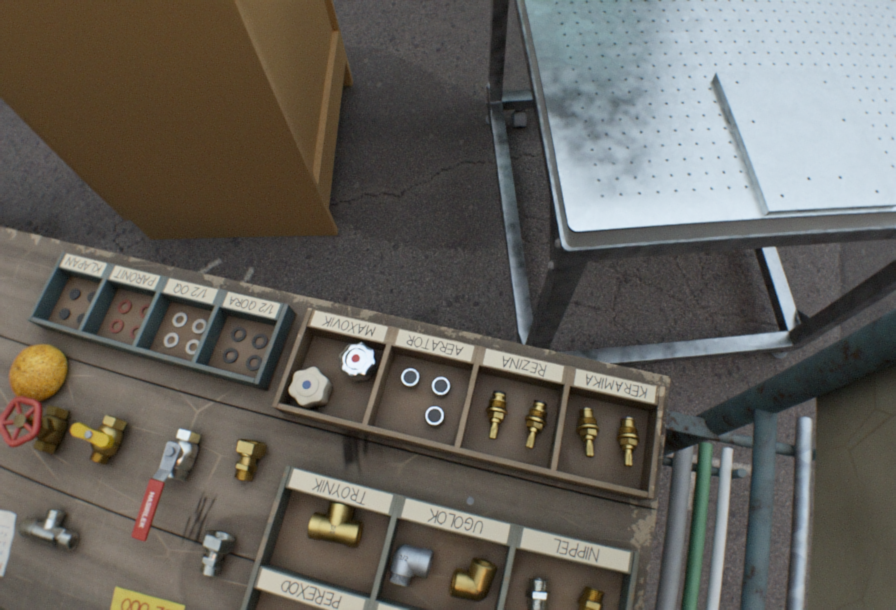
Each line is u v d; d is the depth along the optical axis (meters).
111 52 0.931
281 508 0.540
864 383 0.392
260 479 0.572
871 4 0.853
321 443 0.586
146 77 0.995
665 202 0.689
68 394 0.609
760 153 0.704
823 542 0.395
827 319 1.174
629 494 0.534
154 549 0.543
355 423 0.559
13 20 0.835
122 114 1.086
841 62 0.792
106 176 1.286
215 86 1.029
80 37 0.891
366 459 0.579
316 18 1.418
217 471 0.575
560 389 0.593
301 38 1.289
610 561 0.506
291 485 0.537
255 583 0.501
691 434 0.622
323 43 1.496
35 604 0.516
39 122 1.087
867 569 0.336
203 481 0.571
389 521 0.551
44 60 0.930
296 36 1.249
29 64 0.934
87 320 0.614
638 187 0.699
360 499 0.531
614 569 0.503
